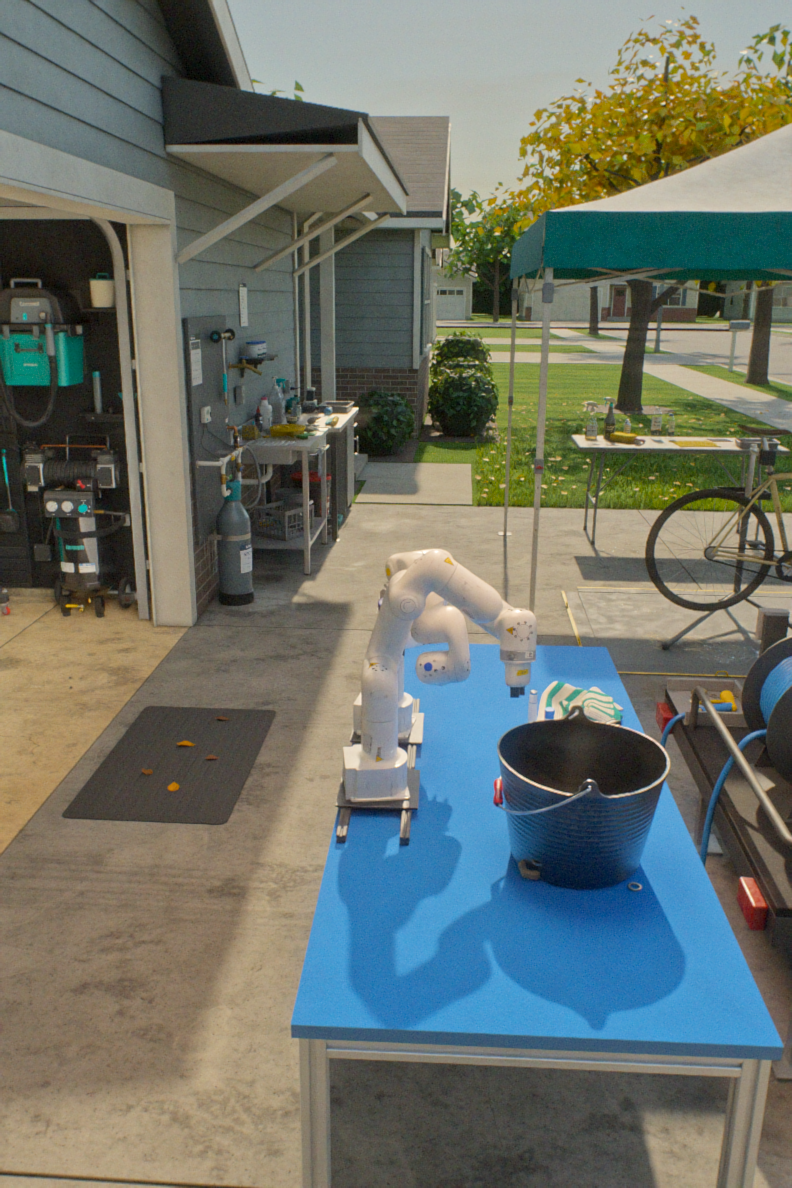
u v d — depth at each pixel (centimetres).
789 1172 210.3
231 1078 234.4
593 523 737.0
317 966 164.5
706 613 546.4
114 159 415.3
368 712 210.4
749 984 161.0
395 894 184.4
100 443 576.4
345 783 212.6
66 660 499.9
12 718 431.3
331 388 1109.4
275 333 783.1
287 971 271.6
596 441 741.8
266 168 544.4
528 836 186.0
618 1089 232.1
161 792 367.6
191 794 366.1
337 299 1234.6
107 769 384.8
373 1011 154.2
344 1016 153.1
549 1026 151.4
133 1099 228.0
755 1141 154.3
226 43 472.8
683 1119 223.7
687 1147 216.4
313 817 351.7
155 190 464.9
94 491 548.5
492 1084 233.2
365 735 212.7
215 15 454.3
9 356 532.9
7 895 304.8
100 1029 249.6
